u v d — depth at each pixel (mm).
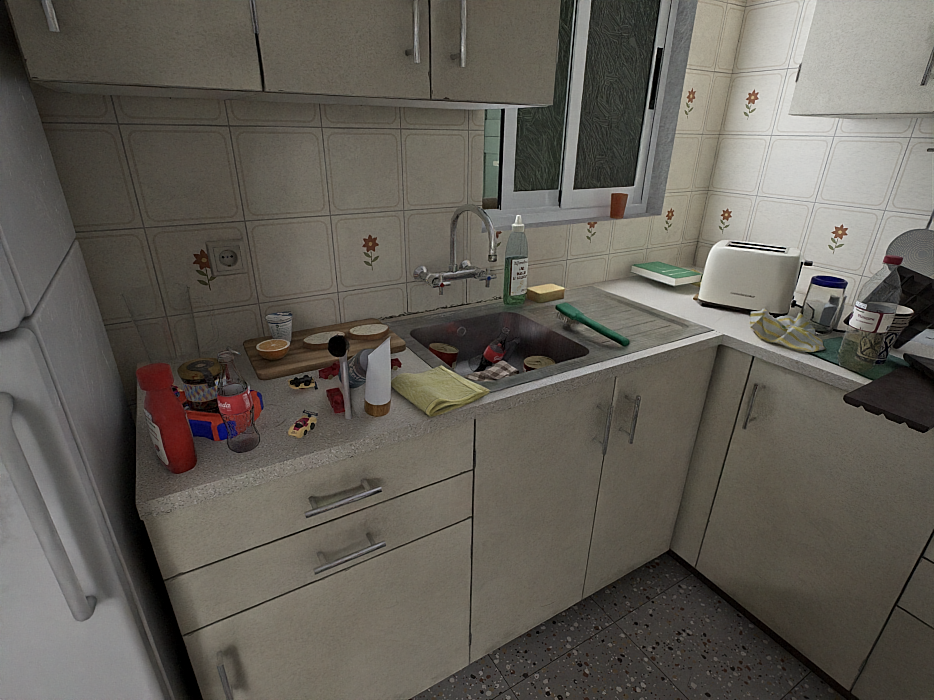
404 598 1101
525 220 1653
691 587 1691
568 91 1584
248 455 831
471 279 1538
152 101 991
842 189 1576
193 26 729
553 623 1559
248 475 794
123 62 705
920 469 1055
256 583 884
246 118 1083
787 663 1453
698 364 1374
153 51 717
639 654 1471
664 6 1638
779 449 1310
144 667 723
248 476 795
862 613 1214
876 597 1180
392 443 919
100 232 1024
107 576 647
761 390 1320
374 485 941
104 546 637
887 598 1160
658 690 1377
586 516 1362
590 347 1264
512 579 1289
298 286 1273
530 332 1465
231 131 1077
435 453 991
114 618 671
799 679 1411
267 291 1238
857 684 1259
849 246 1590
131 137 995
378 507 966
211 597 847
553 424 1147
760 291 1475
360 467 909
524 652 1471
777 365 1270
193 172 1069
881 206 1499
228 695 888
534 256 1633
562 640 1508
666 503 1575
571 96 1580
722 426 1442
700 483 1549
